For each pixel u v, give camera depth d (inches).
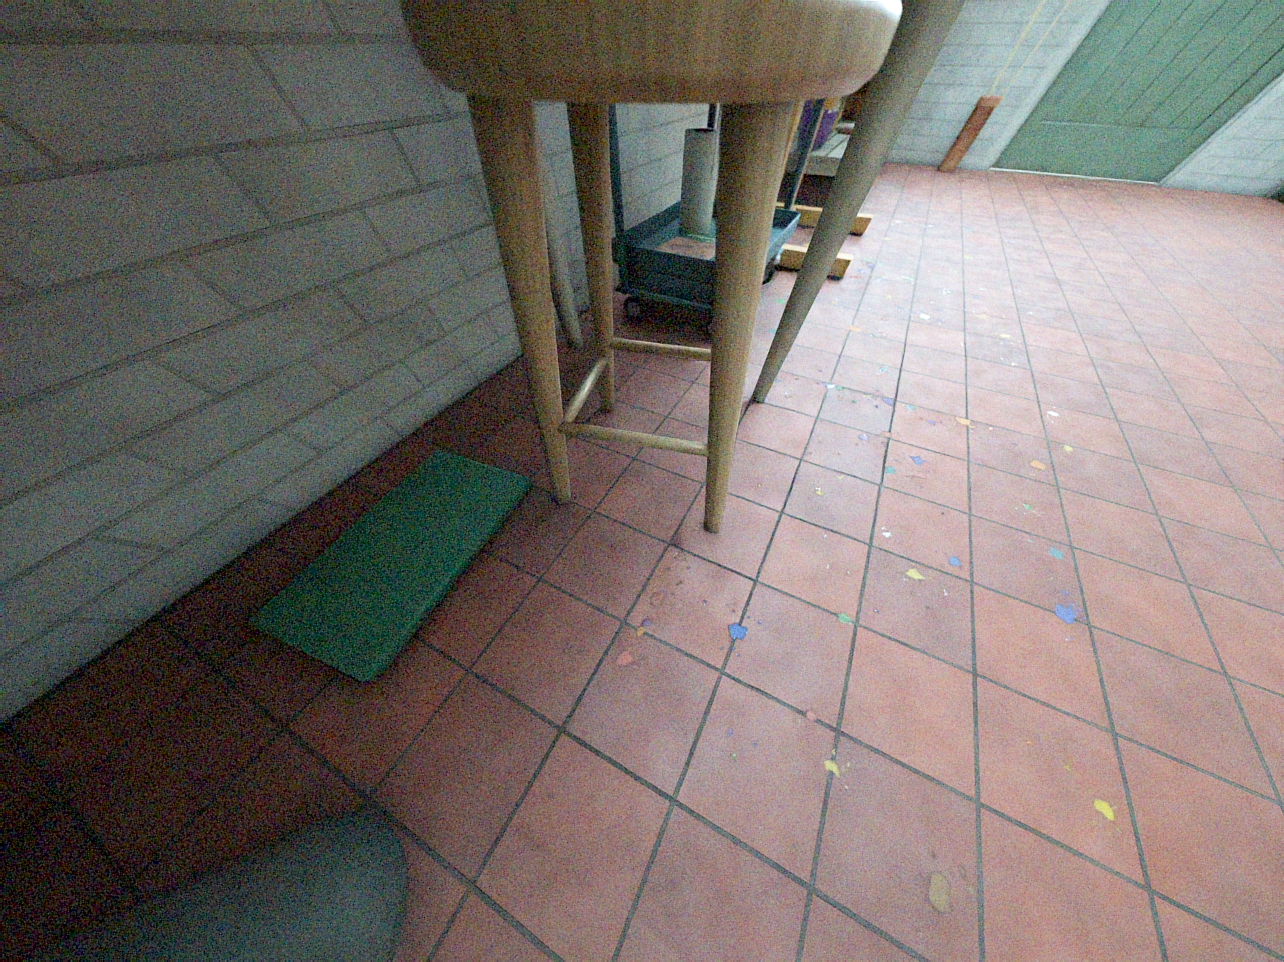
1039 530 21.47
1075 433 26.86
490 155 7.30
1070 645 17.36
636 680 16.30
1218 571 19.86
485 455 25.07
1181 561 20.23
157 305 13.77
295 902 9.29
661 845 12.95
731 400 11.76
